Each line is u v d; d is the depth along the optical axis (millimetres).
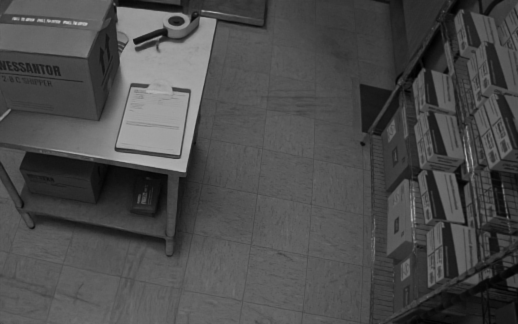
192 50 1722
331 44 2906
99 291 2211
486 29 1512
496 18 1889
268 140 2562
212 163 2504
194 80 1651
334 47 2893
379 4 3105
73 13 1395
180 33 1724
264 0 3000
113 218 2098
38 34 1358
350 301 2138
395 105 2654
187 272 2238
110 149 1527
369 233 2291
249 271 2228
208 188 2436
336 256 2243
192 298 2180
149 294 2196
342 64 2822
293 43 2911
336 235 2294
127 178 2187
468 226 1659
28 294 2214
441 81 1849
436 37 2543
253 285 2196
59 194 2122
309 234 2302
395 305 1937
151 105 1596
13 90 1514
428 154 1722
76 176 1945
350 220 2328
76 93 1464
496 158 1266
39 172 1971
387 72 2790
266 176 2458
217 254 2273
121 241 2321
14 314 2171
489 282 1130
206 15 2987
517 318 1089
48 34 1355
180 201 2125
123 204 2127
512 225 1507
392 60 2839
